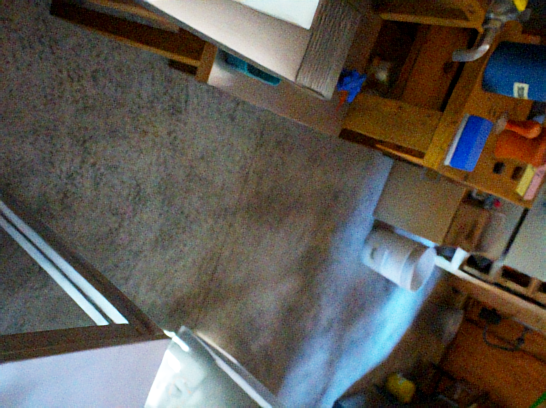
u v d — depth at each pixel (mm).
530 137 1091
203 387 1746
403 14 1022
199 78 803
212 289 2010
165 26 1275
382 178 2797
